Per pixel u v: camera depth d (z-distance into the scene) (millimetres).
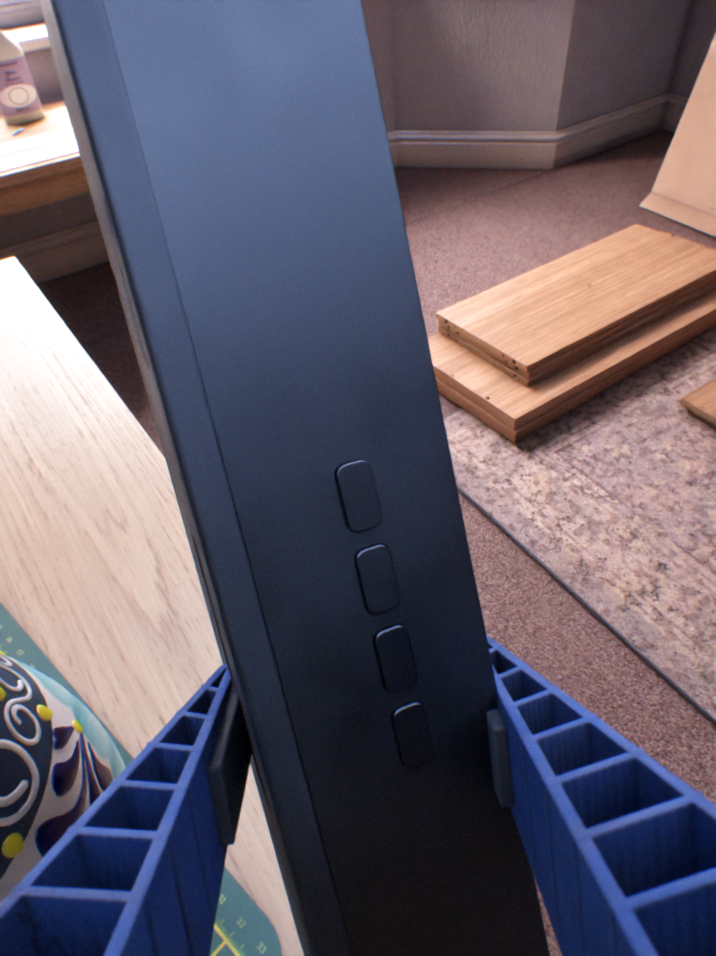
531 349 1473
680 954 61
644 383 1533
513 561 1208
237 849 306
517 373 1464
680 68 2517
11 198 1478
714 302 1644
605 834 69
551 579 1177
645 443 1395
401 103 2392
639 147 2536
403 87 2356
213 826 97
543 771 81
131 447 505
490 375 1491
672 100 2574
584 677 1044
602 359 1505
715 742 965
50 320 640
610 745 86
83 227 2021
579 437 1419
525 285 1678
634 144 2559
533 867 92
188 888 83
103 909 69
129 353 1740
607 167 2421
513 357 1456
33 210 1926
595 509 1275
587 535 1232
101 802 87
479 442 1423
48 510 463
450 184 2389
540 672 1054
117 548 436
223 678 122
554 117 2336
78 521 455
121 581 417
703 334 1657
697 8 2383
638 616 1107
